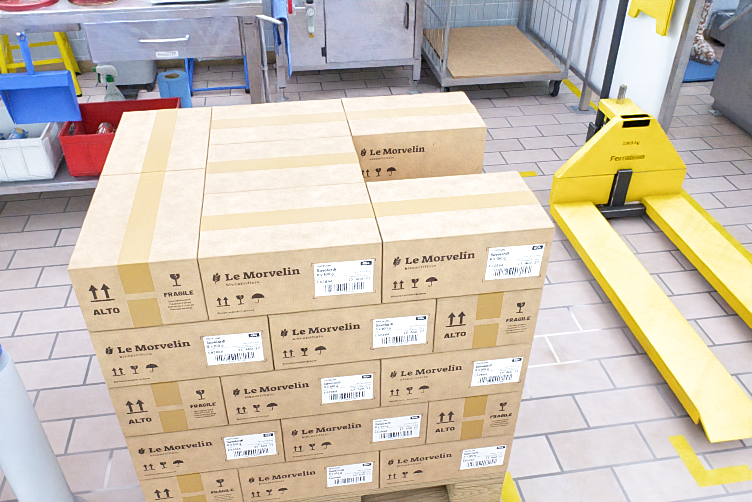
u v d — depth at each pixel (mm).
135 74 3678
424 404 1354
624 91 2514
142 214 1165
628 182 2585
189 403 1251
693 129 3354
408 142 1450
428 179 1266
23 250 2502
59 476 1485
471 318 1232
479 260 1153
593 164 2529
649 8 2728
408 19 3414
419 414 1370
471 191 1230
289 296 1136
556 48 3793
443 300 1196
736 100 3354
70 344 2091
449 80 3478
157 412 1252
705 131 3335
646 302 2126
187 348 1170
